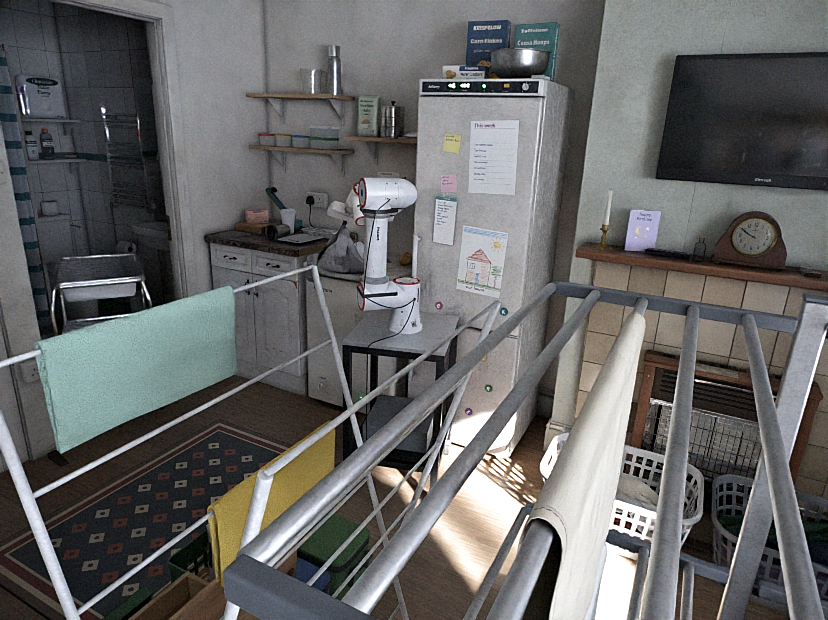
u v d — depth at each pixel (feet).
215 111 10.390
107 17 13.041
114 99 13.656
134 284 9.424
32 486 7.878
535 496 8.094
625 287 7.921
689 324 2.222
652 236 7.477
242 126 11.047
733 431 7.581
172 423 2.572
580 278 8.287
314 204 11.489
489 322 3.021
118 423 2.468
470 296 8.237
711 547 7.191
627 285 7.902
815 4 6.244
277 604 0.854
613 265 7.919
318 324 9.949
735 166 6.745
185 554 6.010
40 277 12.099
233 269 10.626
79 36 13.655
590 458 1.277
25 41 13.413
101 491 7.802
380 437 1.321
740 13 6.579
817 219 6.749
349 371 7.321
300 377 10.711
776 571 6.247
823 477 7.367
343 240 9.001
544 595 1.602
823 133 6.269
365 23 10.052
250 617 3.999
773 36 6.491
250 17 10.740
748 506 2.675
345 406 7.495
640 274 7.778
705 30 6.781
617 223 7.839
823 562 6.205
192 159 10.118
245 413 10.081
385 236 7.128
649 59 7.136
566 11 8.470
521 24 8.168
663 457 7.586
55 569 2.073
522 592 0.897
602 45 7.346
